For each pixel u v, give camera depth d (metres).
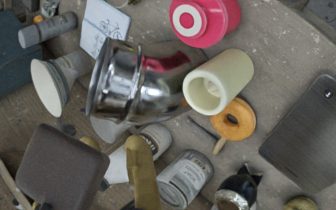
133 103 0.367
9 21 0.743
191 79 0.357
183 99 0.418
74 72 0.530
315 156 0.391
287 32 0.343
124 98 0.362
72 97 0.793
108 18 0.573
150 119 0.407
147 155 0.192
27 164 0.058
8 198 0.491
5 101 0.678
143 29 0.534
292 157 0.428
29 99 0.722
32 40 0.572
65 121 0.722
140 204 0.142
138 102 0.372
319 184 0.408
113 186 0.640
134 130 0.764
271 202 0.544
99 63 0.468
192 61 0.434
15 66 0.655
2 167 0.393
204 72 0.336
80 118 0.750
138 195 0.150
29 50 0.679
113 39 0.380
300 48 0.341
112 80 0.346
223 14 0.312
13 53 0.646
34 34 0.569
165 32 0.501
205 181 0.594
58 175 0.059
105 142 0.726
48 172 0.059
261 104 0.442
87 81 0.808
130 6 0.522
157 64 0.382
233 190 0.451
